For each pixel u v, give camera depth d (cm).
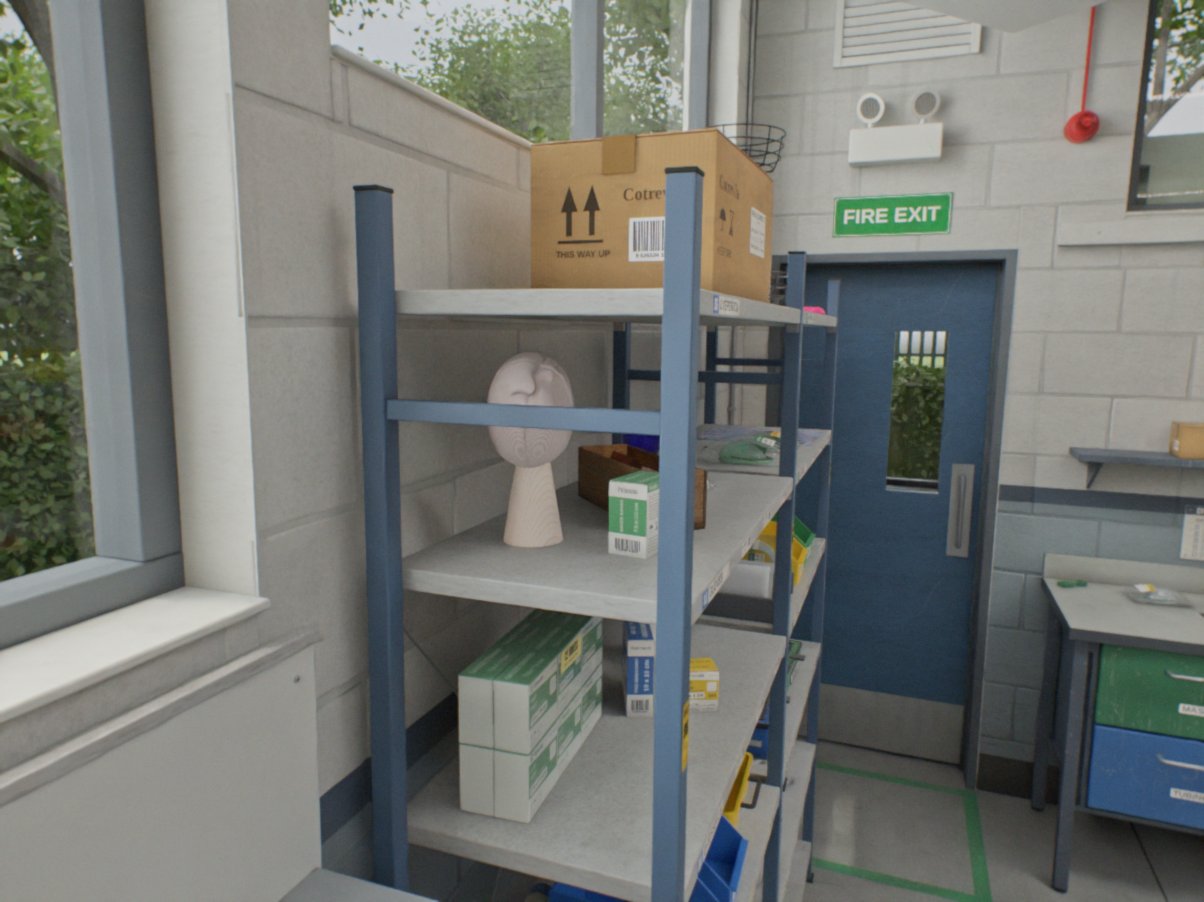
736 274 121.3
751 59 305.3
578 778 116.6
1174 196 294.8
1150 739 251.5
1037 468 303.1
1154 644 245.7
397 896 88.0
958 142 298.4
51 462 509.6
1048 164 289.6
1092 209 286.7
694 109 295.1
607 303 87.3
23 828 61.2
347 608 101.0
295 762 88.5
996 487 308.2
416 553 107.7
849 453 340.3
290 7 86.4
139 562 85.3
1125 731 253.7
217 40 79.5
